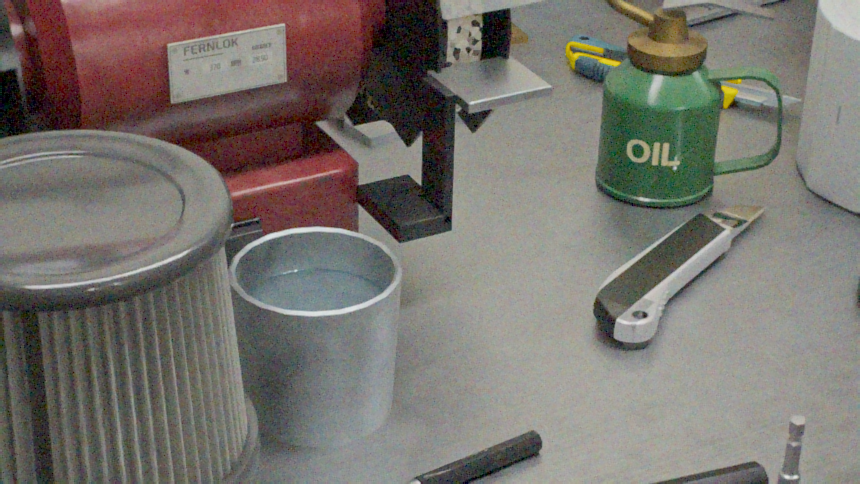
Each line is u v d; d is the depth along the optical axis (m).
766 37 1.220
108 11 0.789
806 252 0.951
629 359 0.854
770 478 0.771
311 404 0.770
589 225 0.974
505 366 0.846
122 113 0.805
